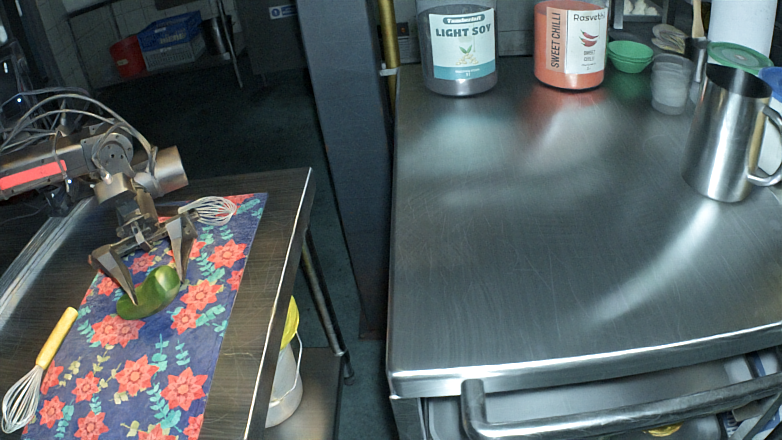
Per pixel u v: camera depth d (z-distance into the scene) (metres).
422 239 0.476
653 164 0.529
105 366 0.629
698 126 0.453
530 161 0.557
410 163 0.580
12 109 0.722
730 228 0.432
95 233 0.897
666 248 0.425
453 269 0.441
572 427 0.316
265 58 3.001
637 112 0.625
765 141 0.553
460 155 0.582
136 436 0.537
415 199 0.526
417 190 0.538
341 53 0.963
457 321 0.395
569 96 0.675
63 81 2.975
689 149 0.477
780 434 0.477
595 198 0.493
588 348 0.357
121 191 0.551
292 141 2.522
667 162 0.529
